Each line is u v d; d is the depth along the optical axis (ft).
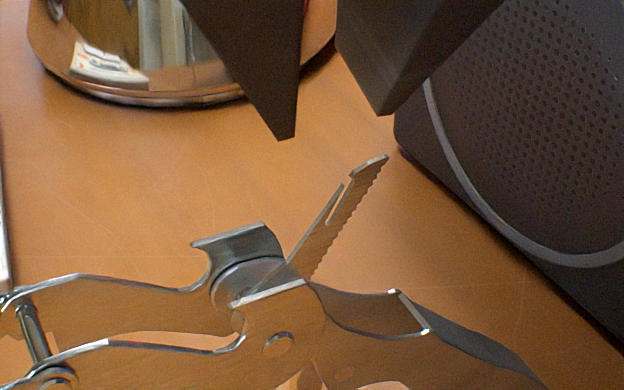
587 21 0.602
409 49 0.220
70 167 0.908
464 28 0.216
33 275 0.780
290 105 0.220
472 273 0.793
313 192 0.881
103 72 0.959
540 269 0.798
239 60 0.193
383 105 0.239
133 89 0.960
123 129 0.963
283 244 0.820
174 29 0.928
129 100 0.992
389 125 0.976
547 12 0.634
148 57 0.941
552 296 0.770
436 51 0.222
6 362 0.699
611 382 0.692
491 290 0.776
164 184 0.887
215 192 0.879
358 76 0.251
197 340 0.725
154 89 0.958
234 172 0.905
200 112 0.990
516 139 0.720
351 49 0.252
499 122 0.733
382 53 0.234
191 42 0.937
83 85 0.981
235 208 0.860
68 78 0.988
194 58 0.946
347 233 0.834
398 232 0.836
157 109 0.995
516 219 0.766
